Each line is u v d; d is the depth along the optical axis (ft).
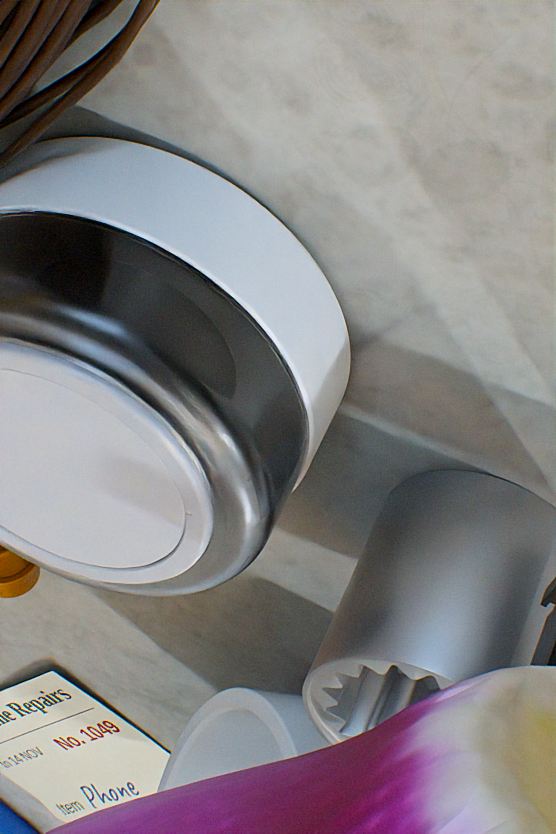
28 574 1.327
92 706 1.520
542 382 1.016
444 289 0.991
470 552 1.055
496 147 0.901
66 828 0.288
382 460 1.125
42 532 1.053
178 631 1.380
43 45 0.895
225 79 0.938
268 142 0.960
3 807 1.751
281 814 0.243
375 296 1.017
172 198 0.964
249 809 0.251
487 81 0.872
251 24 0.903
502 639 1.028
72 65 0.973
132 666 1.450
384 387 1.073
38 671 1.521
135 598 1.368
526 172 0.906
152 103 0.971
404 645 1.014
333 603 1.267
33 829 1.772
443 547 1.059
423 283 0.994
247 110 0.948
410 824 0.220
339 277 1.017
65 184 0.970
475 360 1.024
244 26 0.906
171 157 0.983
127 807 0.290
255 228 0.978
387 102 0.907
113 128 0.998
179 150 0.990
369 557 1.091
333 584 1.249
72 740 1.589
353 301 1.027
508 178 0.913
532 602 1.053
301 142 0.951
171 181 0.972
